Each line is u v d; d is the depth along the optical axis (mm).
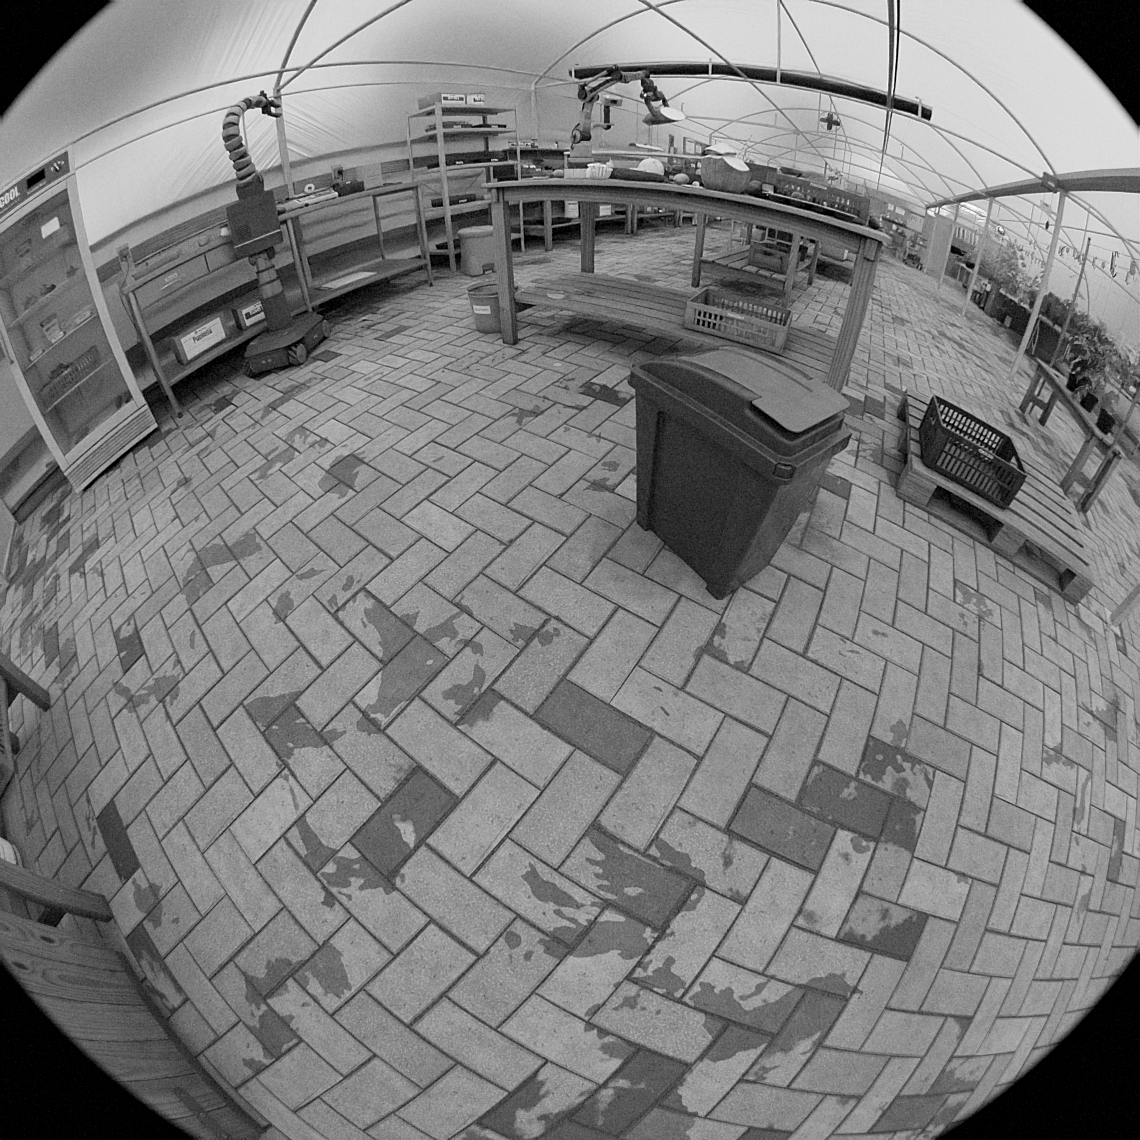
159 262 1337
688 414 787
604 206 4362
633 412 1586
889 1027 275
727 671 888
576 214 4242
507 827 682
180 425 1804
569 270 3203
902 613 954
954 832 548
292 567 1101
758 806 683
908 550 1104
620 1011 430
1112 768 435
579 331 2167
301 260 2564
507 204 1538
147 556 1131
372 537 1173
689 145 5848
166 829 559
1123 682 601
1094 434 1031
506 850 651
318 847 619
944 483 1115
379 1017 390
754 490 747
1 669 474
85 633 882
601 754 779
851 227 879
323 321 2313
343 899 553
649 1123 233
